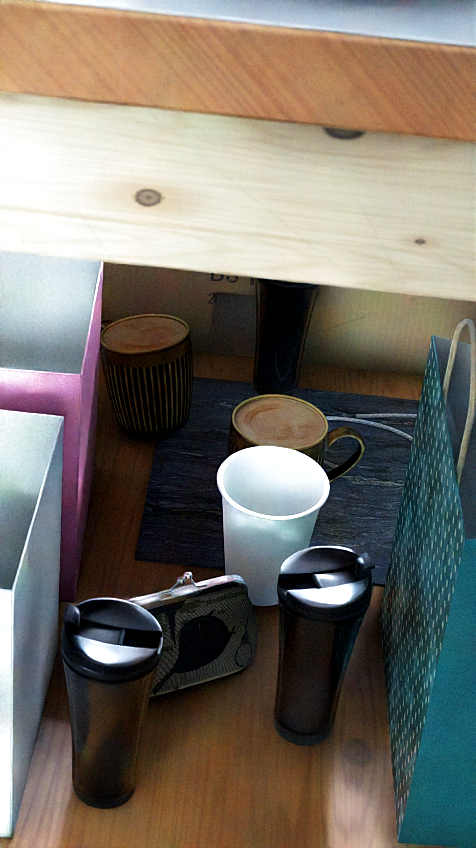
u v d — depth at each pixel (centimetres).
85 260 124.7
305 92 54.8
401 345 153.1
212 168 61.8
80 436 112.2
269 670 116.5
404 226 62.8
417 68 54.1
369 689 115.7
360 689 115.6
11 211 63.5
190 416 144.5
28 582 94.7
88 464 126.0
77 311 127.4
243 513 115.9
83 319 127.9
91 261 124.7
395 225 62.8
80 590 122.4
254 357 154.9
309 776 107.7
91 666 94.6
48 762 106.7
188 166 61.9
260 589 121.2
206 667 113.0
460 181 61.5
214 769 107.5
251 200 62.5
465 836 103.1
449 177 61.4
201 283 150.5
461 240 63.0
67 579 119.7
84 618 98.0
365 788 107.3
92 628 97.8
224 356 154.8
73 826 102.1
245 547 118.4
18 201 63.3
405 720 104.8
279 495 123.7
